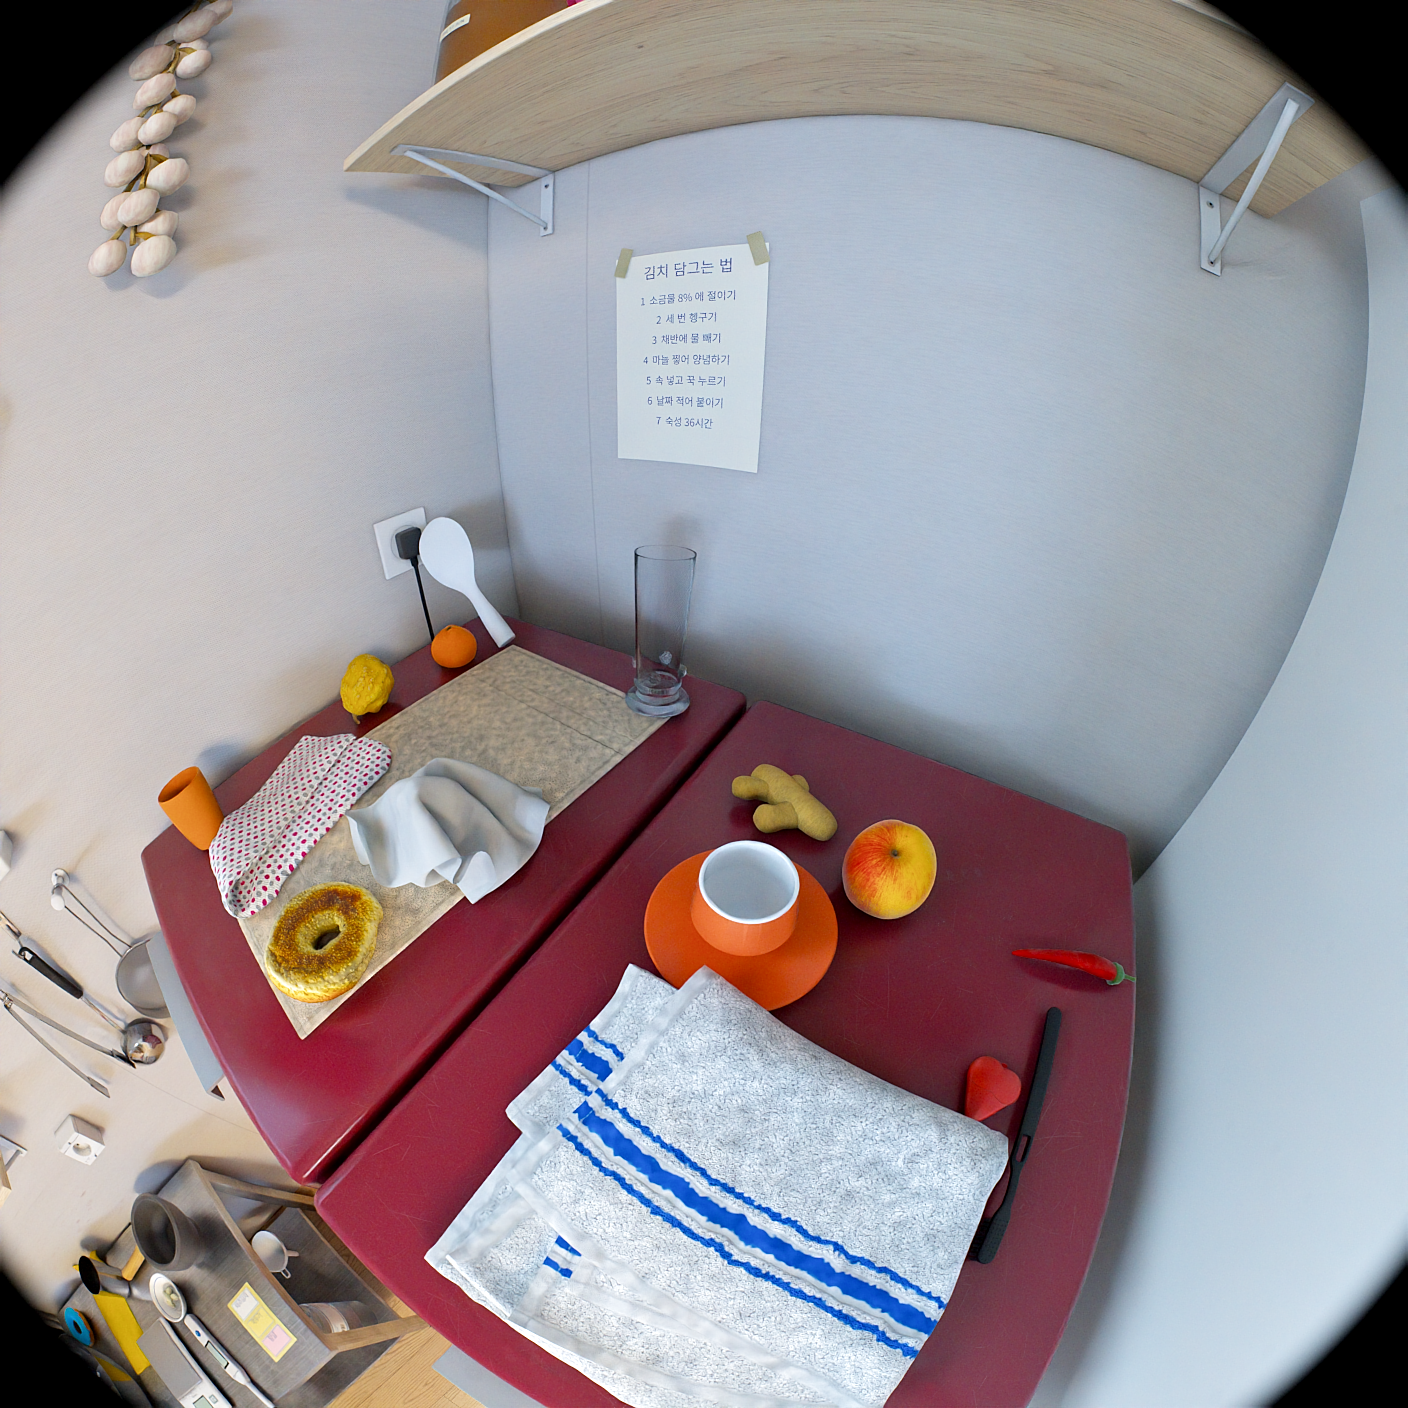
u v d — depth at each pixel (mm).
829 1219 172
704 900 294
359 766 448
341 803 407
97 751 295
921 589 516
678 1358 114
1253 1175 94
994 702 537
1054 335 298
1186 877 370
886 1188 182
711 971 288
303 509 469
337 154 221
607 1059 262
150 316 177
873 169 270
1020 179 211
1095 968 284
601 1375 101
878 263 337
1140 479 325
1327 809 181
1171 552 340
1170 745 429
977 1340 107
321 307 353
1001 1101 227
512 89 177
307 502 470
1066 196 199
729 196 346
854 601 567
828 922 337
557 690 571
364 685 502
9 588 150
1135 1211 175
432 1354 388
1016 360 333
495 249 486
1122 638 414
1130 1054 239
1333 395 133
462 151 273
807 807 411
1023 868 386
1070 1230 151
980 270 295
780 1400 90
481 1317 128
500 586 824
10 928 160
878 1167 191
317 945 292
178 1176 311
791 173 305
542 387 599
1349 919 125
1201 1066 216
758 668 691
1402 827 94
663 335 484
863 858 332
